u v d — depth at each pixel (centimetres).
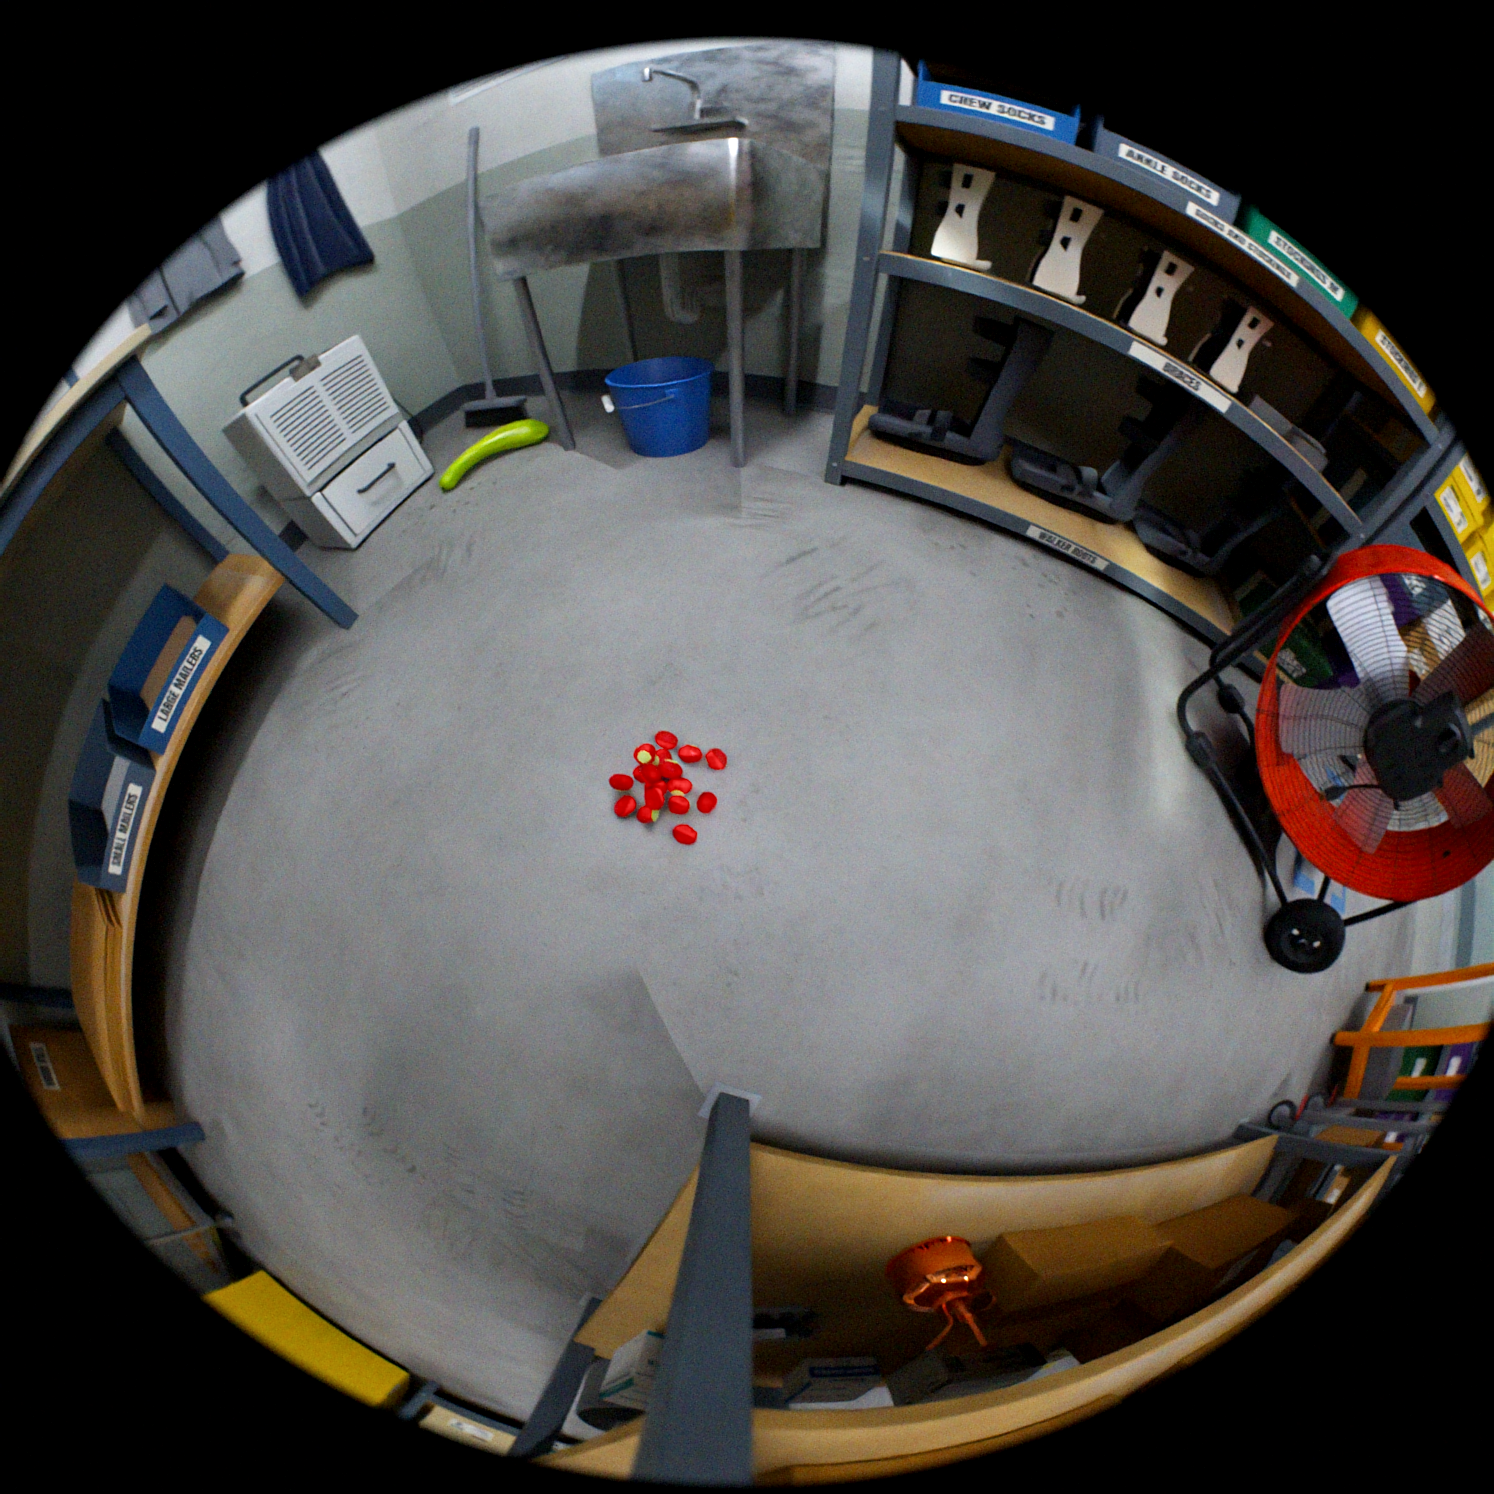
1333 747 35.5
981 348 63.5
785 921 55.9
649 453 89.7
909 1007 51.4
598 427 99.2
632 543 79.3
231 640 49.8
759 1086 47.9
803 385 93.6
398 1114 42.6
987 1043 48.7
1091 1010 49.0
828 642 70.4
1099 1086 43.8
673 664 69.1
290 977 49.4
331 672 71.3
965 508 78.1
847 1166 33.3
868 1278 24.9
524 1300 26.9
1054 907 55.2
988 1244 25.5
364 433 64.7
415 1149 40.3
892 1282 22.4
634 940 55.1
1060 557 80.2
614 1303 22.5
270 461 48.8
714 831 60.1
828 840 59.6
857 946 54.6
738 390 67.5
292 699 69.5
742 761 63.5
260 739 66.3
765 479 86.6
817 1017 51.3
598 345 91.0
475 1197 37.8
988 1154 41.6
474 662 70.3
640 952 54.5
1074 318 29.0
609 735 65.1
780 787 62.2
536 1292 28.7
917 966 53.3
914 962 53.5
